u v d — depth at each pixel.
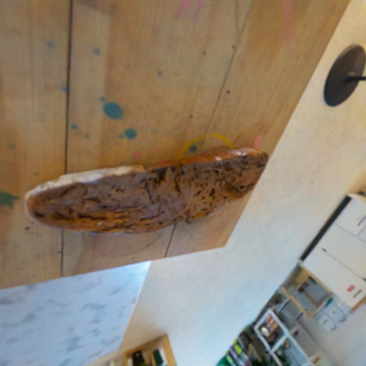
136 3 0.094
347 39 1.150
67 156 0.114
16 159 0.103
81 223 0.126
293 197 1.885
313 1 0.137
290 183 1.715
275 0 0.125
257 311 3.610
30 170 0.109
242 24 0.122
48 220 0.113
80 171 0.122
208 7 0.109
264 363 3.344
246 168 0.176
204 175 0.158
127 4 0.093
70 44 0.096
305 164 1.669
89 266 0.165
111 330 0.354
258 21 0.126
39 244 0.134
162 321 1.922
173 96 0.125
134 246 0.179
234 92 0.145
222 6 0.112
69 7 0.084
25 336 0.260
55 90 0.096
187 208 0.166
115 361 1.884
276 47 0.142
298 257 3.050
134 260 0.189
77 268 0.160
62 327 0.286
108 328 0.346
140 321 1.713
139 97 0.116
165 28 0.104
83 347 0.339
